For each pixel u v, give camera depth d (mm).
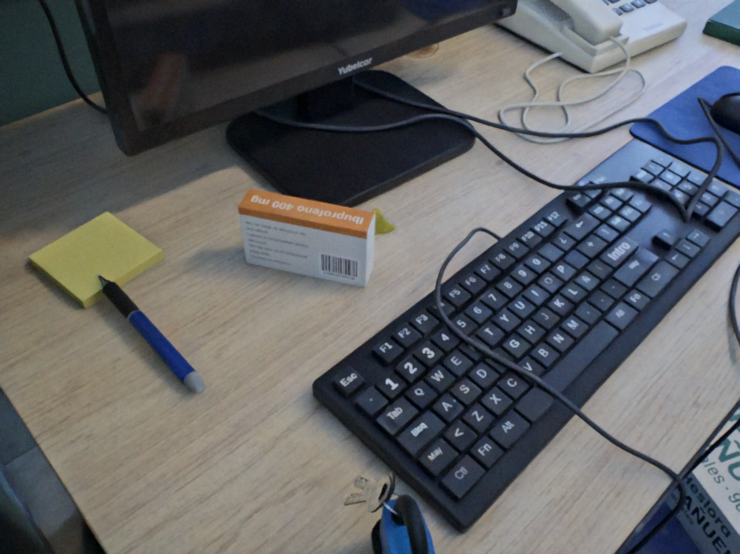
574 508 411
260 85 562
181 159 651
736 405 468
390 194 623
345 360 461
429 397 438
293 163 629
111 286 503
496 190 632
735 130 703
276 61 558
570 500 414
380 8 597
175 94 515
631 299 510
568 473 427
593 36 772
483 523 402
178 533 392
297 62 573
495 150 659
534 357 467
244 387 466
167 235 574
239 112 565
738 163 664
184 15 481
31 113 697
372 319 514
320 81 603
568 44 792
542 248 541
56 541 1126
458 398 441
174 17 477
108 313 510
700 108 741
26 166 636
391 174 621
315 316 514
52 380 465
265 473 421
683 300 538
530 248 543
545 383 448
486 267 522
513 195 627
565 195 598
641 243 563
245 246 538
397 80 744
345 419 435
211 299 523
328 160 634
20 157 645
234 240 572
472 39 850
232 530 395
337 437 441
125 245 549
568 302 504
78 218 586
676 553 663
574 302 505
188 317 509
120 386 463
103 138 672
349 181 612
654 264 544
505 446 418
